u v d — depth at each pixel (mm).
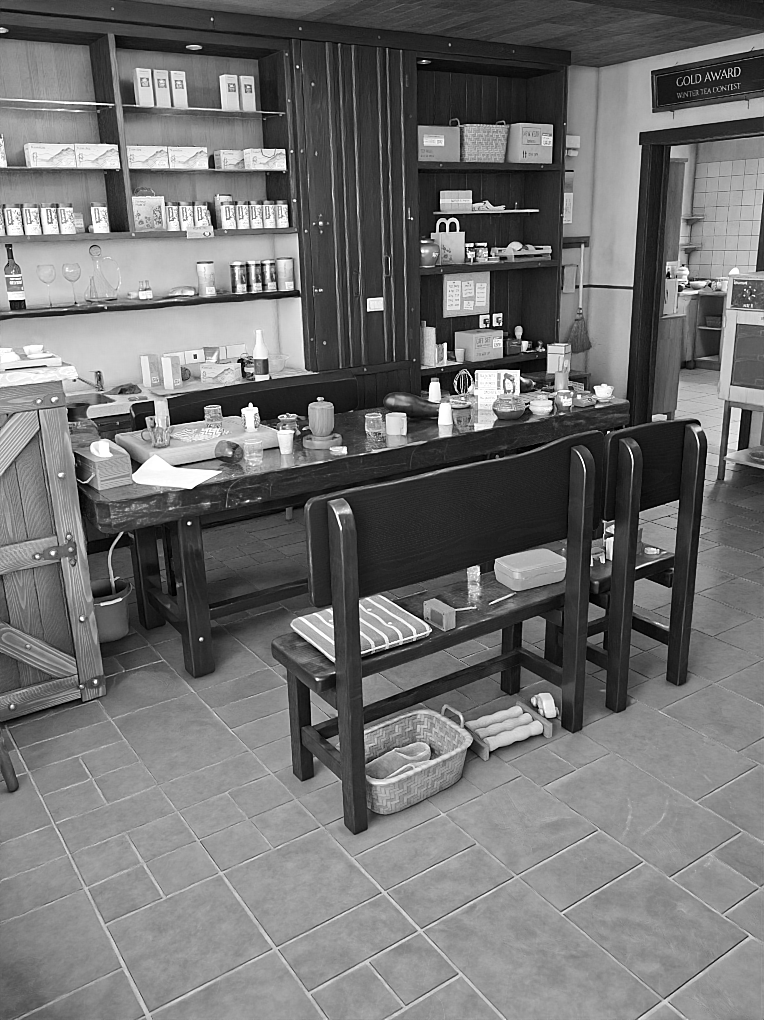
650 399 6519
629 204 6149
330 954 1954
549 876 2166
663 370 6712
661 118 5801
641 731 2767
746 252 9122
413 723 2677
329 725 2523
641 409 6508
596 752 2665
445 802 2456
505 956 1934
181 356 4924
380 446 3376
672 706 2903
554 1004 1812
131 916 2080
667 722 2812
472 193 5773
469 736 2535
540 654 3278
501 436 3661
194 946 1987
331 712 2929
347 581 2108
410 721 2672
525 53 5300
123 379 4780
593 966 1901
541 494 2504
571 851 2250
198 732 2835
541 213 5921
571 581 2628
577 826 2343
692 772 2555
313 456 3258
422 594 2729
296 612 3700
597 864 2202
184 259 4814
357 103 4760
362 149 4862
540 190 5887
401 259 5182
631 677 3094
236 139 4794
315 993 1855
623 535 2689
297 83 4559
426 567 2324
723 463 5338
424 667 3208
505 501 2429
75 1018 1813
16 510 2781
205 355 4950
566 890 2119
